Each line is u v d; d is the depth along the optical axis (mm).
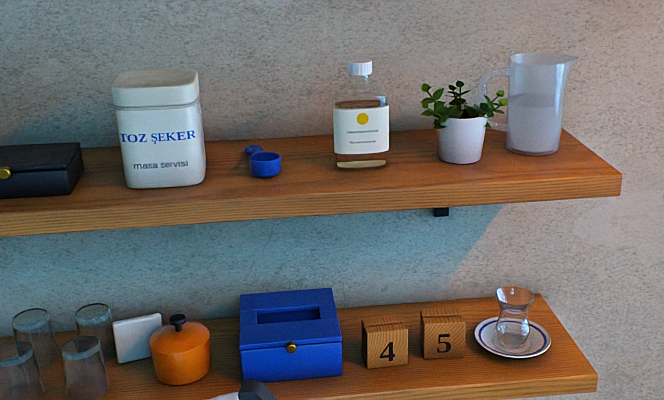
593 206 1277
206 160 1070
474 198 978
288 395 1075
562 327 1225
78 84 1100
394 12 1114
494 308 1281
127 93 923
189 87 936
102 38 1080
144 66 1101
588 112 1211
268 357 1087
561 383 1108
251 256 1237
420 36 1132
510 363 1137
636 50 1181
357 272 1272
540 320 1245
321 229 1234
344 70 1138
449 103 1061
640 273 1339
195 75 978
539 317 1253
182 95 933
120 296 1237
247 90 1132
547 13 1142
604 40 1169
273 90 1137
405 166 1032
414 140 1135
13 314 1226
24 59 1079
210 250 1225
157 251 1214
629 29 1167
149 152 954
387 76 1149
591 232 1296
